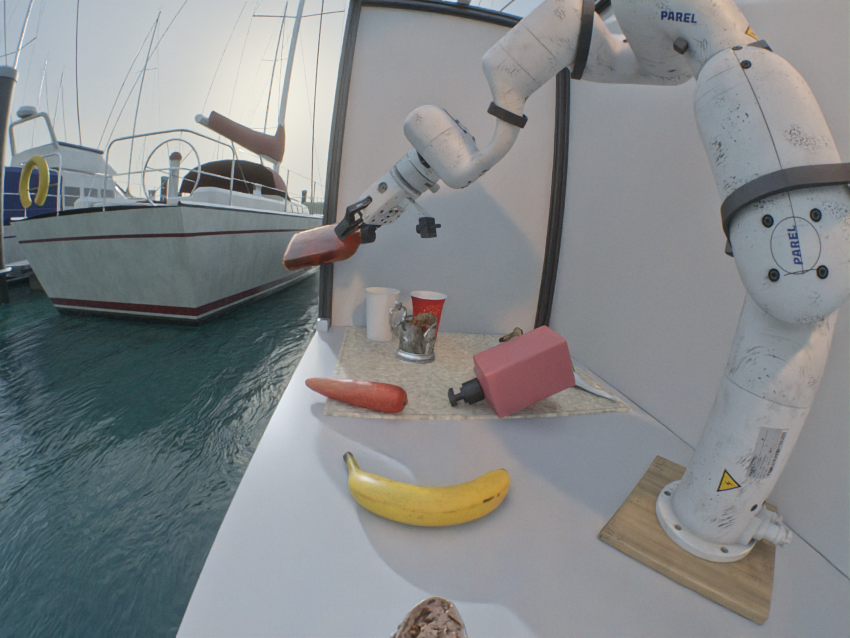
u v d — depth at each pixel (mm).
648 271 531
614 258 633
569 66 372
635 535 242
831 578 117
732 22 153
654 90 459
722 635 124
